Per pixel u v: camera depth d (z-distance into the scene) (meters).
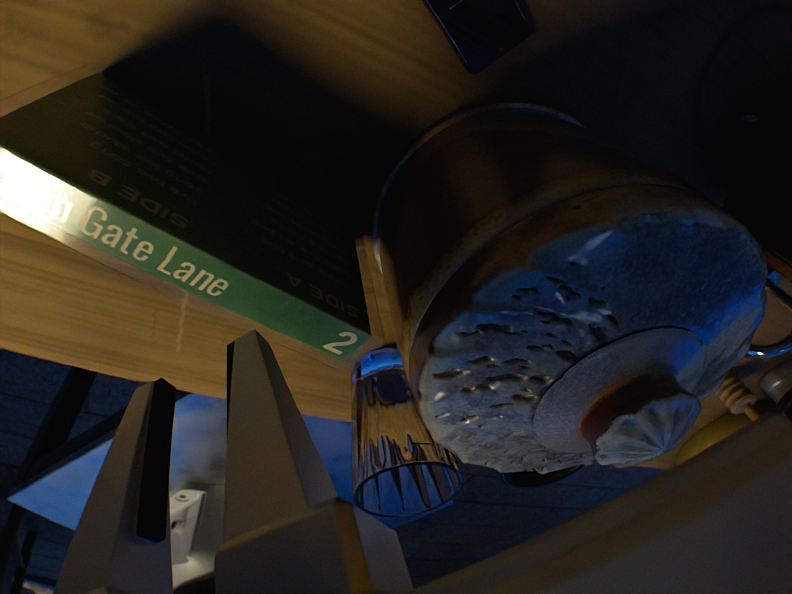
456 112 0.155
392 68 0.146
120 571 0.051
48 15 0.118
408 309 0.114
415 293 0.112
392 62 0.144
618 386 0.095
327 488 0.057
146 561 0.056
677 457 0.354
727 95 0.167
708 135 0.177
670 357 0.096
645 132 0.173
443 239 0.108
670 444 0.092
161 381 0.079
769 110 0.163
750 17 0.148
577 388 0.097
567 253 0.085
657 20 0.146
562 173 0.099
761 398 0.325
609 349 0.092
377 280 0.197
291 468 0.052
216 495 0.487
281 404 0.063
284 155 0.158
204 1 0.125
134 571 0.053
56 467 0.452
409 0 0.134
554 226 0.087
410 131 0.159
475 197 0.108
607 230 0.083
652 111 0.168
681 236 0.086
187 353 0.206
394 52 0.143
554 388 0.097
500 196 0.102
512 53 0.148
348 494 0.550
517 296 0.090
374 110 0.153
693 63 0.157
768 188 0.151
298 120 0.151
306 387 0.232
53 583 2.046
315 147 0.158
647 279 0.089
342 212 0.175
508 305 0.090
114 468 0.065
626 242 0.085
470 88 0.153
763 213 0.158
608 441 0.094
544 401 0.100
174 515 0.504
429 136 0.153
